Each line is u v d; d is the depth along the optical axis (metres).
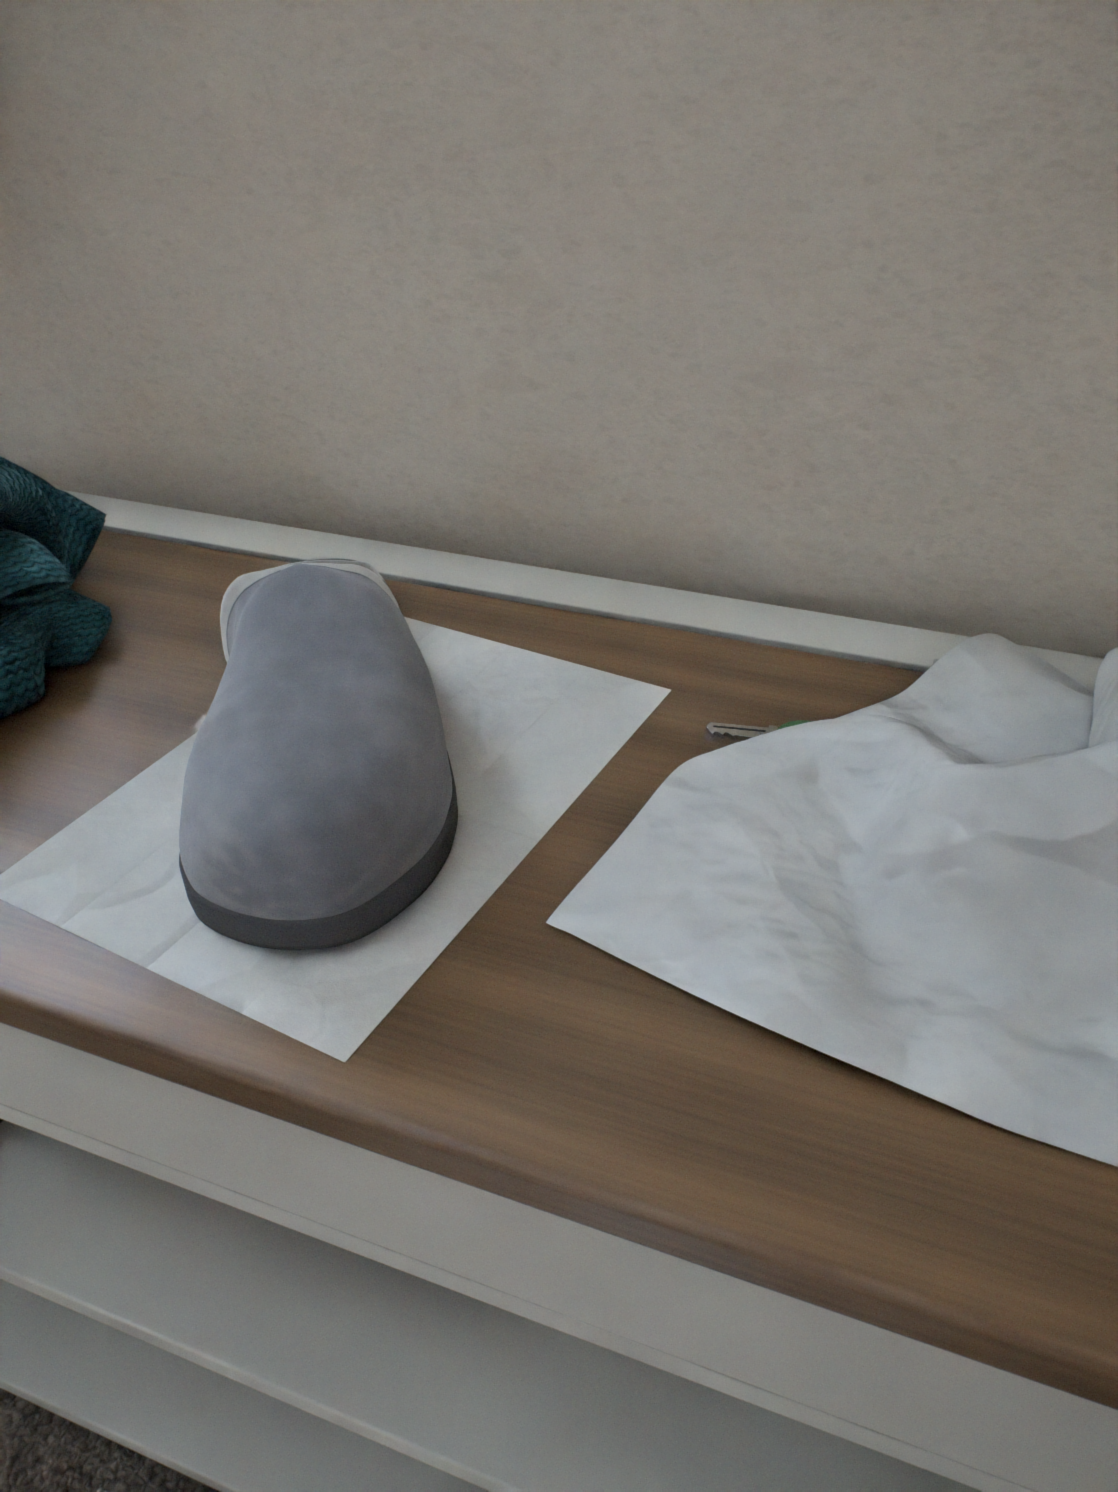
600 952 0.404
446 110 0.544
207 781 0.408
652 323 0.563
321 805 0.391
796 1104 0.352
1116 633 0.561
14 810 0.476
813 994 0.373
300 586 0.464
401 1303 0.598
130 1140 0.465
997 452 0.536
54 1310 0.767
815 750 0.443
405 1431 0.548
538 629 0.582
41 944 0.414
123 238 0.646
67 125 0.621
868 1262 0.311
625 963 0.400
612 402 0.592
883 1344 0.351
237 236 0.620
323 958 0.405
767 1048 0.369
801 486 0.580
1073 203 0.472
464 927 0.416
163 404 0.699
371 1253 0.441
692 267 0.541
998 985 0.377
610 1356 0.573
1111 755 0.378
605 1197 0.329
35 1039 0.448
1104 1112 0.338
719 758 0.452
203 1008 0.388
